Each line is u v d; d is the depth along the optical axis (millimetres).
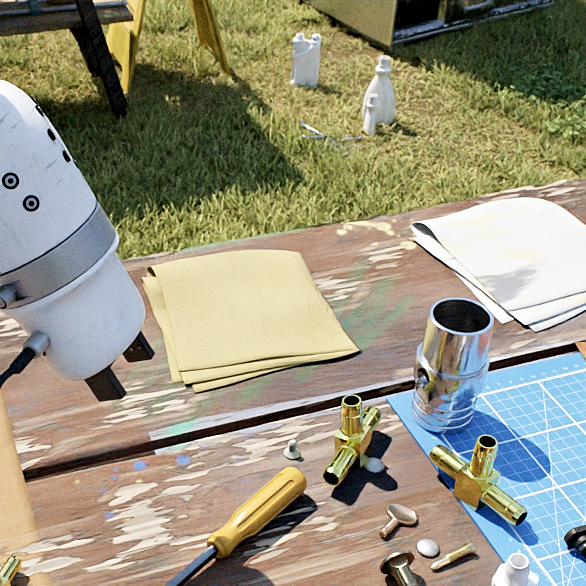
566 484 674
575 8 3533
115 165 2511
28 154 479
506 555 626
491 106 2904
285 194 2431
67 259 500
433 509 659
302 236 928
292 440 693
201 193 2489
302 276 846
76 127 2704
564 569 617
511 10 3377
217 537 617
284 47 3241
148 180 2489
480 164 2604
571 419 726
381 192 2447
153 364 778
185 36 3284
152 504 662
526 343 801
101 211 524
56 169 491
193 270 853
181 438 720
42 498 665
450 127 2783
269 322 805
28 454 751
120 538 638
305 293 828
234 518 631
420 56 3182
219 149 2637
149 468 688
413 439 712
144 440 713
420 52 3184
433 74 3089
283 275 852
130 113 2764
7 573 599
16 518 651
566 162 2625
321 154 2600
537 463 690
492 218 943
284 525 647
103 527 646
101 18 2705
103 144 2659
